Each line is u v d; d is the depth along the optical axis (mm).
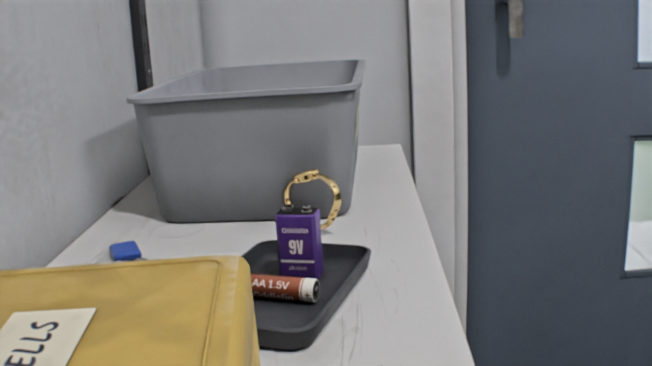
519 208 1156
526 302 1209
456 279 1175
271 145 538
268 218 564
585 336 1226
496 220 1164
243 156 543
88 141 588
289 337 339
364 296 409
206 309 184
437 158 1095
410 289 415
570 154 1124
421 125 1080
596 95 1092
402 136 1105
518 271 1191
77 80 565
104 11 631
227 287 199
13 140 449
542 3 1051
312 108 524
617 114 1100
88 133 588
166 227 567
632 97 1090
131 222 587
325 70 776
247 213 563
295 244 425
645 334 1222
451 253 1143
